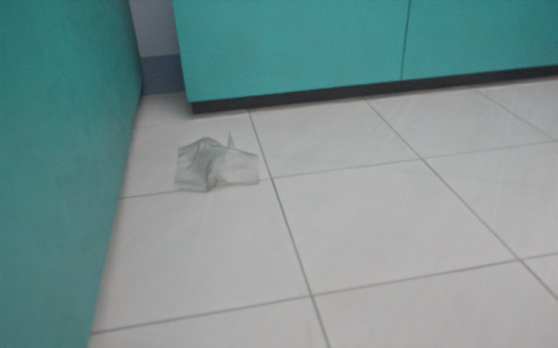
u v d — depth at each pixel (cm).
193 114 145.9
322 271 82.0
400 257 84.6
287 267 83.3
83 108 73.7
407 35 138.7
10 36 48.5
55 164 57.1
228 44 129.4
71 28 72.9
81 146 69.6
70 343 54.0
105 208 79.2
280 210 98.9
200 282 80.7
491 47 146.6
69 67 68.9
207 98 136.7
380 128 132.7
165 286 80.1
